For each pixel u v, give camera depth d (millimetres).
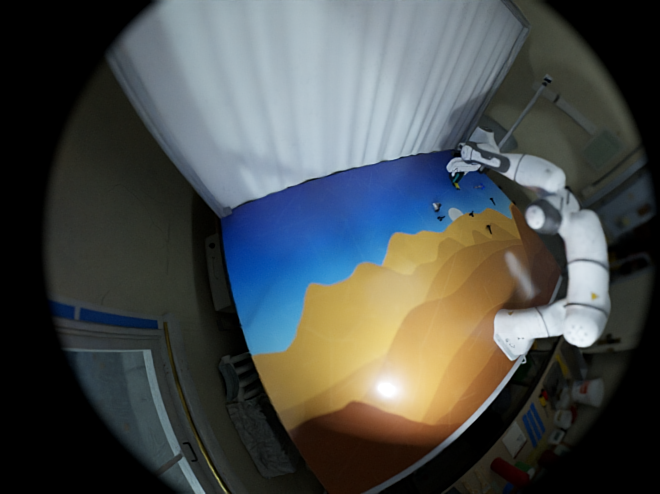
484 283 603
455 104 723
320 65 370
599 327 161
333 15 259
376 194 768
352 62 398
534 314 377
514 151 1316
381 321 512
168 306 508
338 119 577
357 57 386
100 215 282
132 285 365
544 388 484
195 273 807
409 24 319
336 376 420
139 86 170
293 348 447
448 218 748
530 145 1138
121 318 270
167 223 680
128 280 353
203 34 176
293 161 639
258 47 267
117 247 339
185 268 730
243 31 216
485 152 496
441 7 272
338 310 518
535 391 488
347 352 458
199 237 993
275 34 255
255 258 570
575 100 585
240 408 492
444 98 666
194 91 272
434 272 609
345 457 294
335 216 687
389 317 519
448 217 751
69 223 164
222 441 348
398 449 311
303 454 289
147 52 133
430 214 746
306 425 338
